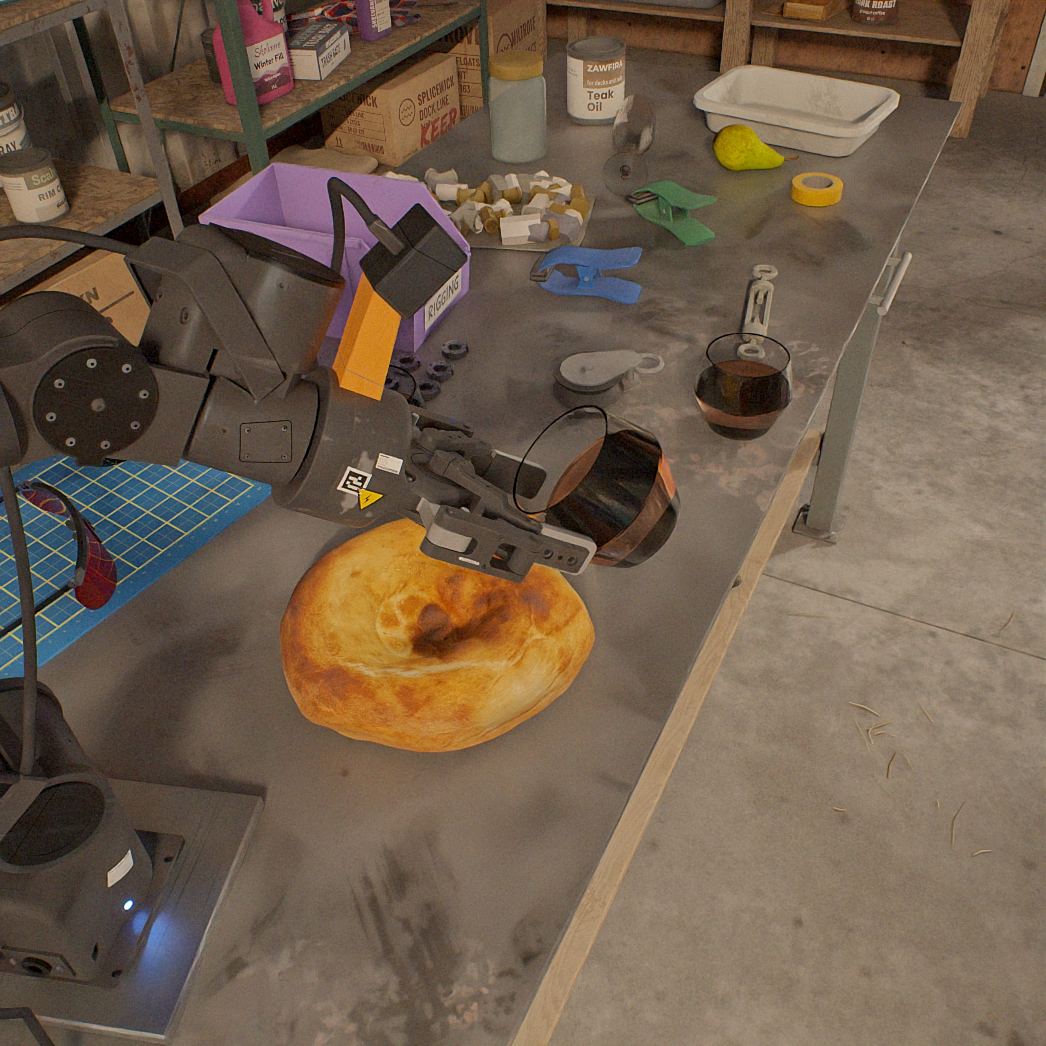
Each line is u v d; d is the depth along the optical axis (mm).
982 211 3095
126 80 2952
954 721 1693
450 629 740
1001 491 2124
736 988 1378
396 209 1108
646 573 798
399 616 746
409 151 3213
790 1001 1362
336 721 662
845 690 1749
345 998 558
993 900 1458
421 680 659
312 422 481
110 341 408
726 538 824
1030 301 2691
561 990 1169
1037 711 1703
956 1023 1334
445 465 519
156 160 2195
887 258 1168
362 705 655
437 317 1081
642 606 771
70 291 2146
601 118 1495
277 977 568
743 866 1511
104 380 408
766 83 1521
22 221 2087
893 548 2007
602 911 1239
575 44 1476
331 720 663
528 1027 1140
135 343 2345
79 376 400
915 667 1782
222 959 577
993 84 3818
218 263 422
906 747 1658
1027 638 1822
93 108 2871
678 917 1455
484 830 633
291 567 816
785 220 1248
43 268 2017
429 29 3011
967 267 2840
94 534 809
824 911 1455
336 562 756
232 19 2278
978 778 1610
